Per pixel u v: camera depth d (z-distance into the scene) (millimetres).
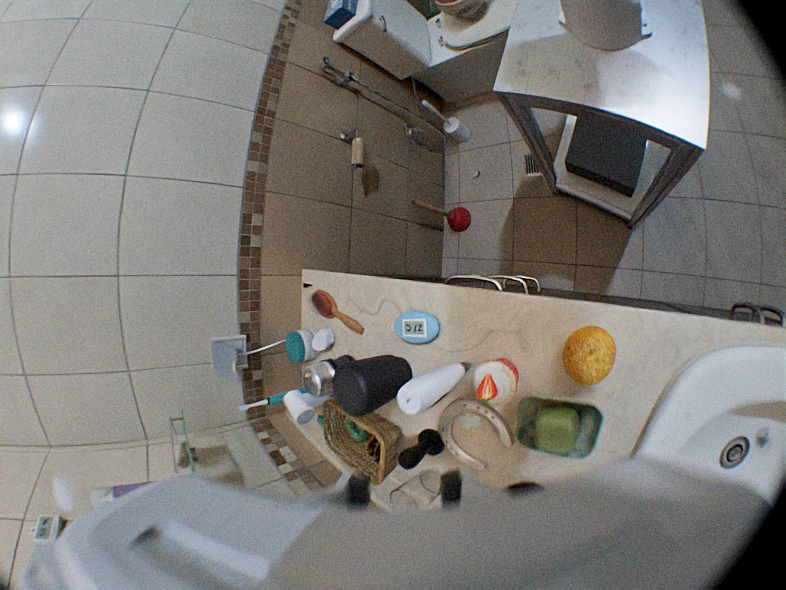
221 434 599
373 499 434
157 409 507
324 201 825
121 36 288
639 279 603
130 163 424
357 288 580
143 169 451
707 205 330
